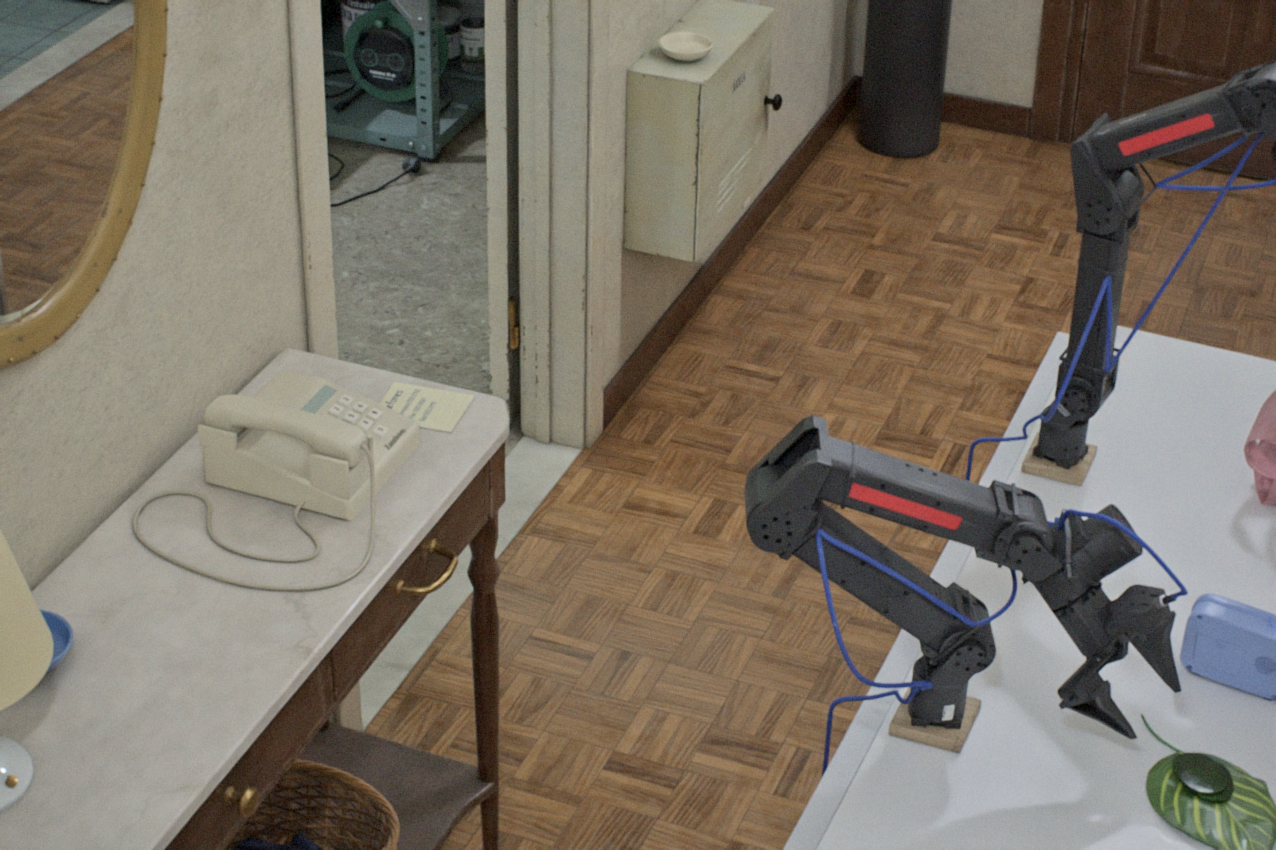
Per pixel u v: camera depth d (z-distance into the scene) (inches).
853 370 173.91
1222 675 94.23
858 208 198.06
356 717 133.02
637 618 146.20
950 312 182.17
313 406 104.59
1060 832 86.67
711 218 161.56
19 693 79.48
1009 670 95.51
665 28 160.42
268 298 111.98
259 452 101.07
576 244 154.44
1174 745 91.25
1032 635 97.65
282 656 92.06
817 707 138.64
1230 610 93.57
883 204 198.86
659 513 156.64
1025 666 95.75
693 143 155.52
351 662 98.09
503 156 153.49
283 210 111.42
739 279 186.24
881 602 87.81
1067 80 207.75
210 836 88.24
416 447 105.86
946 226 195.44
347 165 203.69
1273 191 203.49
